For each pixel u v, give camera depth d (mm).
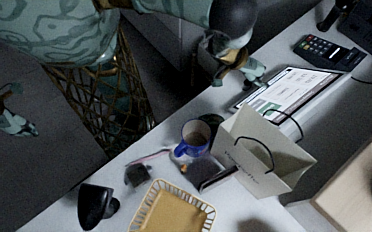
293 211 611
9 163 1584
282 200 654
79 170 1577
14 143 1636
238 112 549
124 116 1260
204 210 618
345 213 466
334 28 898
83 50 542
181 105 1789
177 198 639
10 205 1489
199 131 705
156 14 1508
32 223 615
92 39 534
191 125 664
